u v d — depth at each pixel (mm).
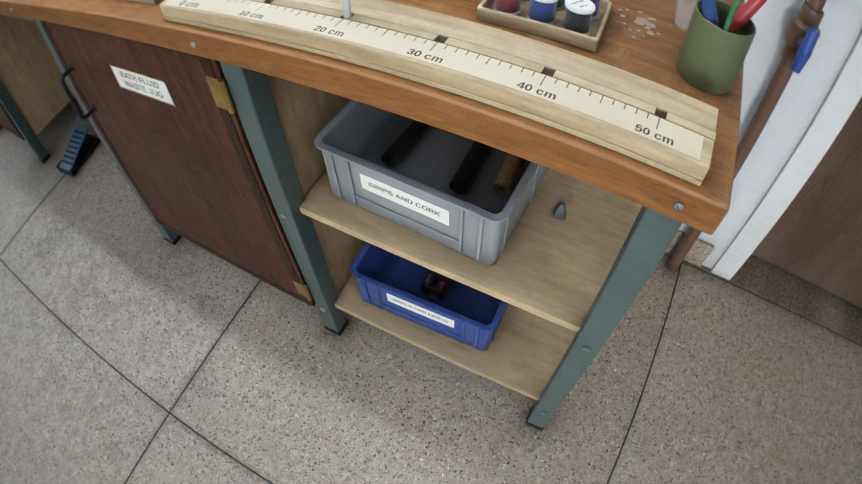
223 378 1234
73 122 1790
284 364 1256
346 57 468
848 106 777
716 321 1287
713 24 393
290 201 852
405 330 1151
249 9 495
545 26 479
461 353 1120
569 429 1157
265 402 1203
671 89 416
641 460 1104
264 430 1165
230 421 1174
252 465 1118
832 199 1078
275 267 1115
